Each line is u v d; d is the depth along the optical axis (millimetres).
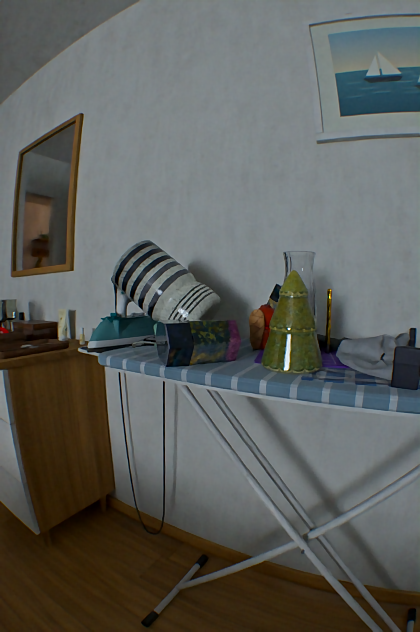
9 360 848
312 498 840
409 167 641
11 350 972
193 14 879
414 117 605
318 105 711
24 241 1460
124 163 1087
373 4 580
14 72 1373
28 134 1449
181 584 826
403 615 626
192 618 728
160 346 532
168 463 1102
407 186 651
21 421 890
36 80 1422
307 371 466
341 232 749
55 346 1031
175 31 926
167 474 1111
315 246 786
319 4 660
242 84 829
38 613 653
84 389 1129
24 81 1493
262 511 926
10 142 1567
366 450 756
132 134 1059
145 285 688
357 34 625
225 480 985
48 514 956
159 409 1095
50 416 992
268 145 816
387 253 697
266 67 784
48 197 1329
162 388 1079
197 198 946
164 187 1004
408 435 699
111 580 863
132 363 560
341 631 628
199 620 721
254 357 597
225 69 850
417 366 360
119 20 1067
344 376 449
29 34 1080
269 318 660
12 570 808
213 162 907
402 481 500
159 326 529
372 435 747
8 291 1608
